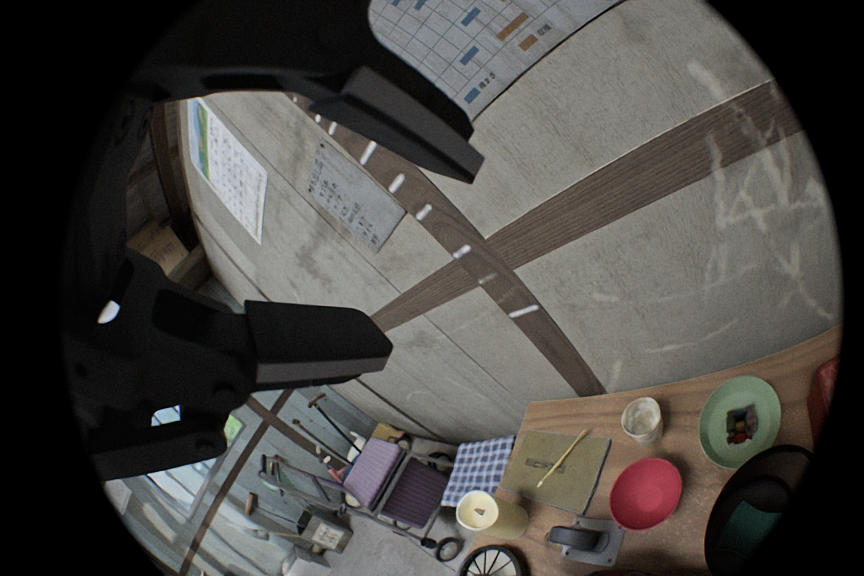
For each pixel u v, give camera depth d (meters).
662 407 0.367
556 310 0.438
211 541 0.915
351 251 0.571
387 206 0.433
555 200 0.308
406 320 0.673
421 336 0.700
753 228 0.177
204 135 0.484
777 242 0.158
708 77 0.111
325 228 0.553
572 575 0.250
